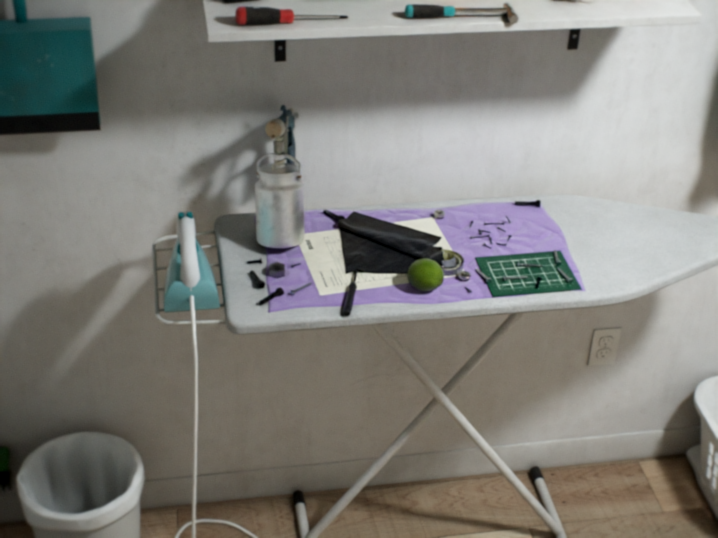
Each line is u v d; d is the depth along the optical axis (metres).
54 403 2.729
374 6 2.145
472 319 2.805
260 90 2.360
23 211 2.424
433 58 2.387
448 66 2.403
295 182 2.320
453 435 3.019
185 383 2.764
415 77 2.404
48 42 2.147
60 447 2.730
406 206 2.529
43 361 2.654
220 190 2.478
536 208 2.543
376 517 2.973
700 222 2.525
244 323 2.185
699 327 2.951
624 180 2.647
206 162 2.433
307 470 2.989
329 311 2.221
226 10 2.104
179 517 2.946
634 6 2.193
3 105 2.211
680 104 2.556
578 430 3.090
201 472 2.938
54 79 2.196
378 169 2.516
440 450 3.042
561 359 2.932
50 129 2.260
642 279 2.346
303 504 2.970
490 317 2.811
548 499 3.012
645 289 2.334
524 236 2.453
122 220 2.478
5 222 2.431
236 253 2.362
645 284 2.335
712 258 2.421
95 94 2.230
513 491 3.064
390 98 2.422
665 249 2.436
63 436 2.738
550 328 2.865
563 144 2.562
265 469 2.968
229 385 2.791
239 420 2.861
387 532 2.934
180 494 2.958
